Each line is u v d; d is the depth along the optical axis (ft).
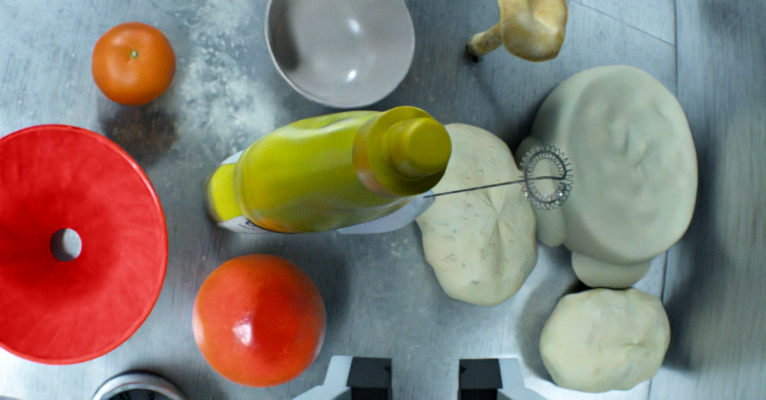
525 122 1.661
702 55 1.803
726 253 1.612
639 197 1.611
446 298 1.539
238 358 1.117
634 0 1.862
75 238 1.236
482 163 1.448
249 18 1.408
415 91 1.548
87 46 1.268
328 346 1.422
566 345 1.538
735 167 1.630
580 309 1.559
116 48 1.178
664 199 1.647
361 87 1.420
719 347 1.565
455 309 1.546
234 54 1.390
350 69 1.456
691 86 1.835
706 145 1.747
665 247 1.631
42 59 1.229
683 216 1.668
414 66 1.552
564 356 1.539
